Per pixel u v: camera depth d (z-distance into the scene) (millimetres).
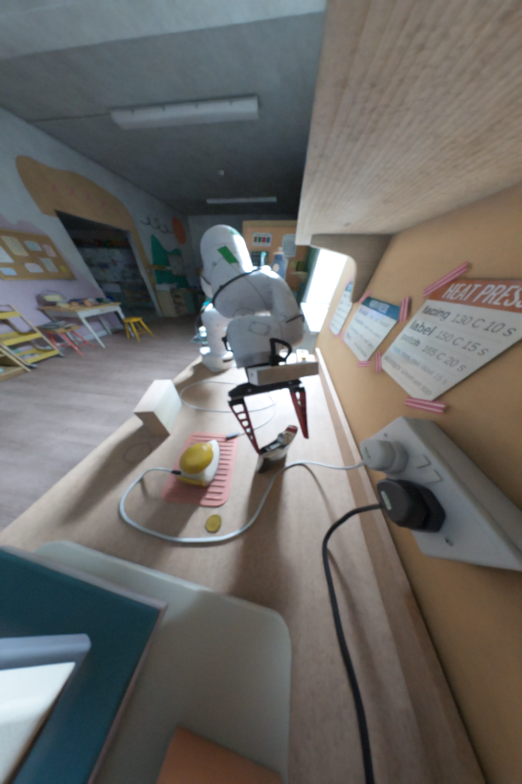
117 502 288
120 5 885
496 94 86
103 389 1781
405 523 150
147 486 311
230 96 1603
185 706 143
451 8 59
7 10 922
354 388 405
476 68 75
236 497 299
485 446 152
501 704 118
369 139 116
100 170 2705
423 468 167
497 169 143
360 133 111
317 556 239
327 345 690
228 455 365
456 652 145
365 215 256
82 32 990
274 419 463
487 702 124
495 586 131
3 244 1933
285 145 2186
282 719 139
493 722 120
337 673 169
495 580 131
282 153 2331
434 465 158
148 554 236
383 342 328
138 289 5054
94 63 1378
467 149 122
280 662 160
